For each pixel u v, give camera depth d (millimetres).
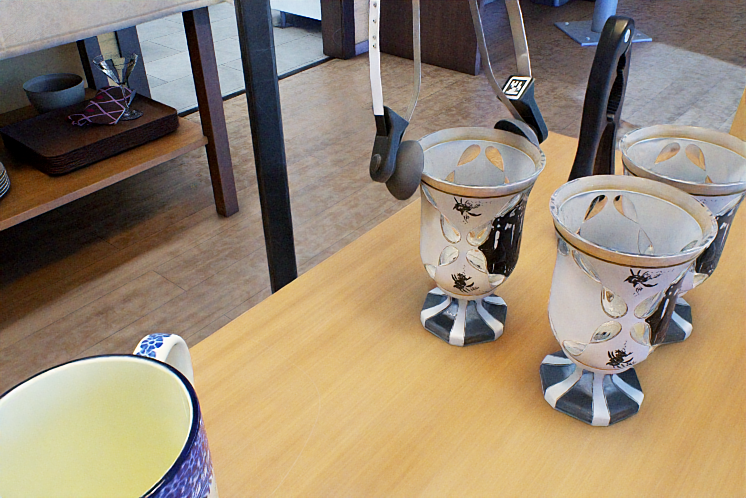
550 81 2931
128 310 1655
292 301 533
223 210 2006
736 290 539
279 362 476
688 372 464
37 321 1625
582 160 561
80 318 1632
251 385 458
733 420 428
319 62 3174
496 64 3125
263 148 867
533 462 403
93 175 1696
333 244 1887
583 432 421
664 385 454
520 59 460
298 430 425
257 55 800
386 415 434
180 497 233
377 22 402
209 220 2003
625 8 3882
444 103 2740
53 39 1401
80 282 1753
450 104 2731
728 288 541
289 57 3245
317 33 3566
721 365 469
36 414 270
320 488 389
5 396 256
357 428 426
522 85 456
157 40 3488
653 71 3013
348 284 551
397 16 3133
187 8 1621
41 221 2009
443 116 2630
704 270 448
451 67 3063
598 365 401
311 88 2899
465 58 2992
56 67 2161
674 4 3933
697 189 403
